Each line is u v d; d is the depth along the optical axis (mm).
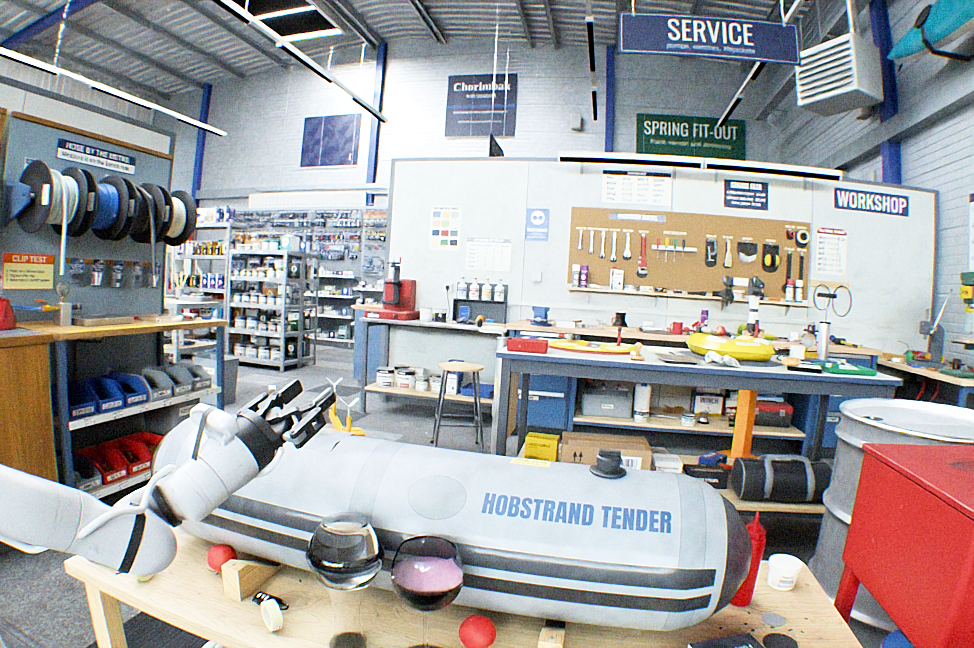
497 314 4880
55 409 1986
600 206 4665
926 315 3245
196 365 2962
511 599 824
